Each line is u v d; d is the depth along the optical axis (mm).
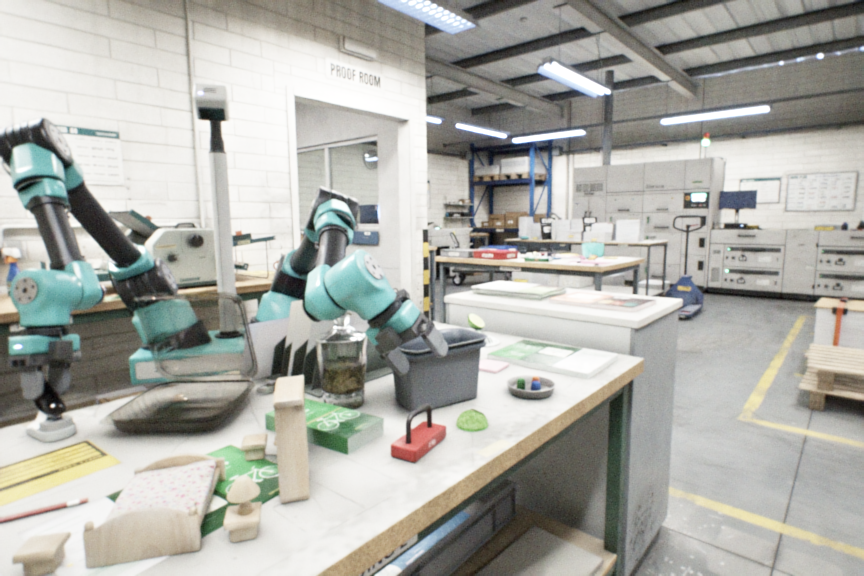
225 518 601
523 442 887
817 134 8180
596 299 1693
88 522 557
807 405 3109
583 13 5501
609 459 1406
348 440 823
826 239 6638
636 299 1687
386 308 846
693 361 4077
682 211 7754
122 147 2781
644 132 9949
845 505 2032
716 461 2406
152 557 574
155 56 2873
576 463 1594
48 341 903
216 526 635
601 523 1559
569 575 1314
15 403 2509
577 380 1196
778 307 6469
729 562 1702
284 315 1510
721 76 8980
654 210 8025
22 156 1019
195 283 2511
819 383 2993
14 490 723
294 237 3661
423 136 4659
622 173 8296
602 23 5897
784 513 1980
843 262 6553
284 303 1525
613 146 10058
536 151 11558
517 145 10823
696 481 2225
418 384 983
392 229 4915
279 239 3581
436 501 705
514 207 12103
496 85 8904
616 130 10306
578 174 8801
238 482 601
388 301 840
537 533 1490
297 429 675
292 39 3535
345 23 3875
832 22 6667
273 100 3460
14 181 996
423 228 4755
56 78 2533
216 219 1507
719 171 7704
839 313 3653
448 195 11302
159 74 2896
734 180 9019
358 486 728
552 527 1552
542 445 1017
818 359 3144
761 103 7147
